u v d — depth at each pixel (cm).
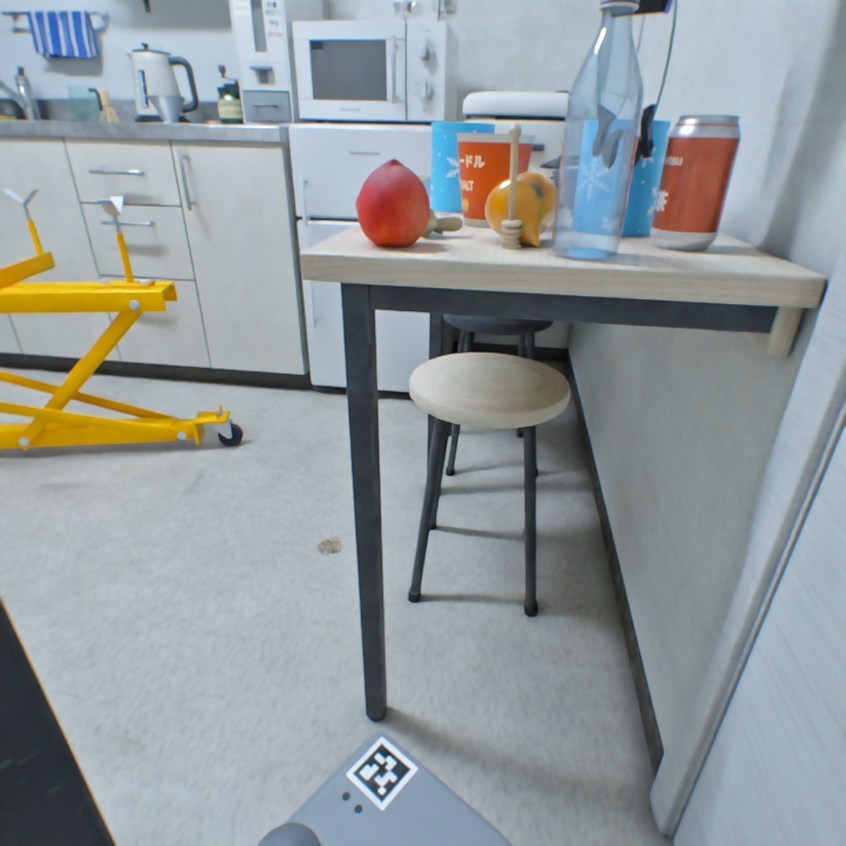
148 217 173.6
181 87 203.9
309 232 169.3
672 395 85.7
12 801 20.3
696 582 69.8
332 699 89.0
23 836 21.1
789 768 46.5
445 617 104.9
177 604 106.4
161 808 73.9
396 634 101.0
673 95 99.4
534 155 118.9
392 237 52.1
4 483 142.0
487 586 112.6
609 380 136.5
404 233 51.9
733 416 62.9
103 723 84.5
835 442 44.0
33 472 147.0
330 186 162.3
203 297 183.5
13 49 206.0
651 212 64.6
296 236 174.3
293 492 141.2
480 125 78.3
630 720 86.8
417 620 104.1
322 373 191.0
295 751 81.2
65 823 22.4
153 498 137.5
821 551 44.6
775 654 50.2
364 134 154.7
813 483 46.1
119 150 165.4
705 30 84.3
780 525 49.0
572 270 48.4
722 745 59.2
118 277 184.4
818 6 51.7
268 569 115.6
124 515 131.1
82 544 121.5
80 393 155.4
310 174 161.5
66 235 180.1
